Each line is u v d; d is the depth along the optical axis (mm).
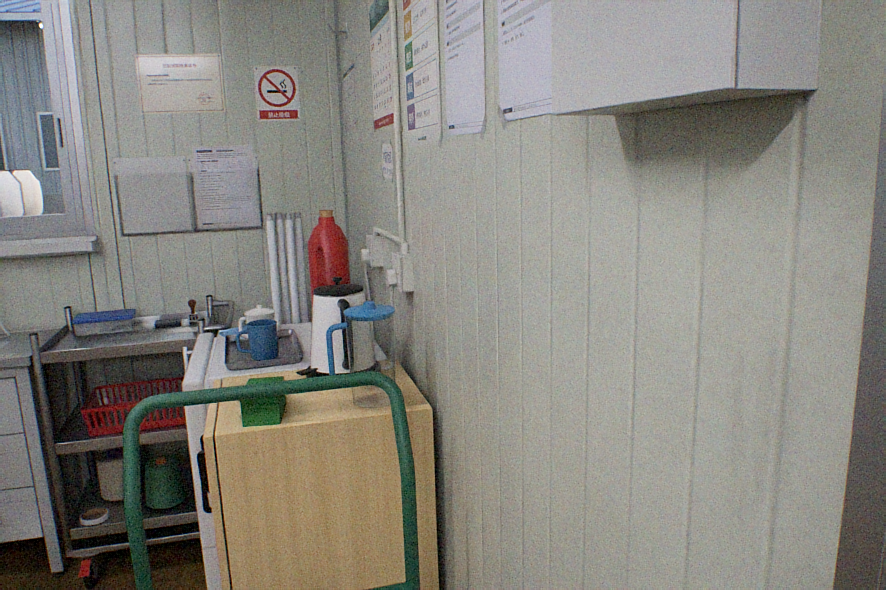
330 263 2012
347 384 1265
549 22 753
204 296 2539
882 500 376
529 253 871
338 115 2549
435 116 1257
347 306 1470
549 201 799
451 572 1437
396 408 1263
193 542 2433
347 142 2478
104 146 2351
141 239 2442
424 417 1394
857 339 389
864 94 370
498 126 942
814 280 418
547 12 755
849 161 384
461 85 1086
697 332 541
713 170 504
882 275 366
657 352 599
